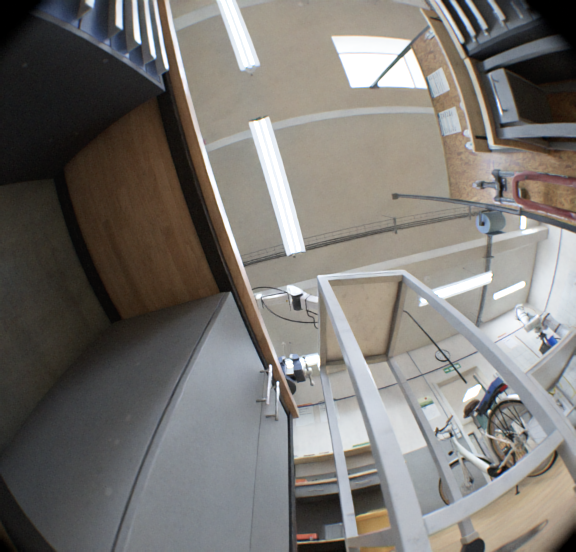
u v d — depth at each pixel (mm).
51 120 204
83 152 473
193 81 1806
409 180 2378
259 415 588
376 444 210
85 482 135
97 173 517
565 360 1030
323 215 2629
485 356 313
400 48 1617
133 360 410
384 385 3171
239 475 354
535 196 610
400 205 2534
